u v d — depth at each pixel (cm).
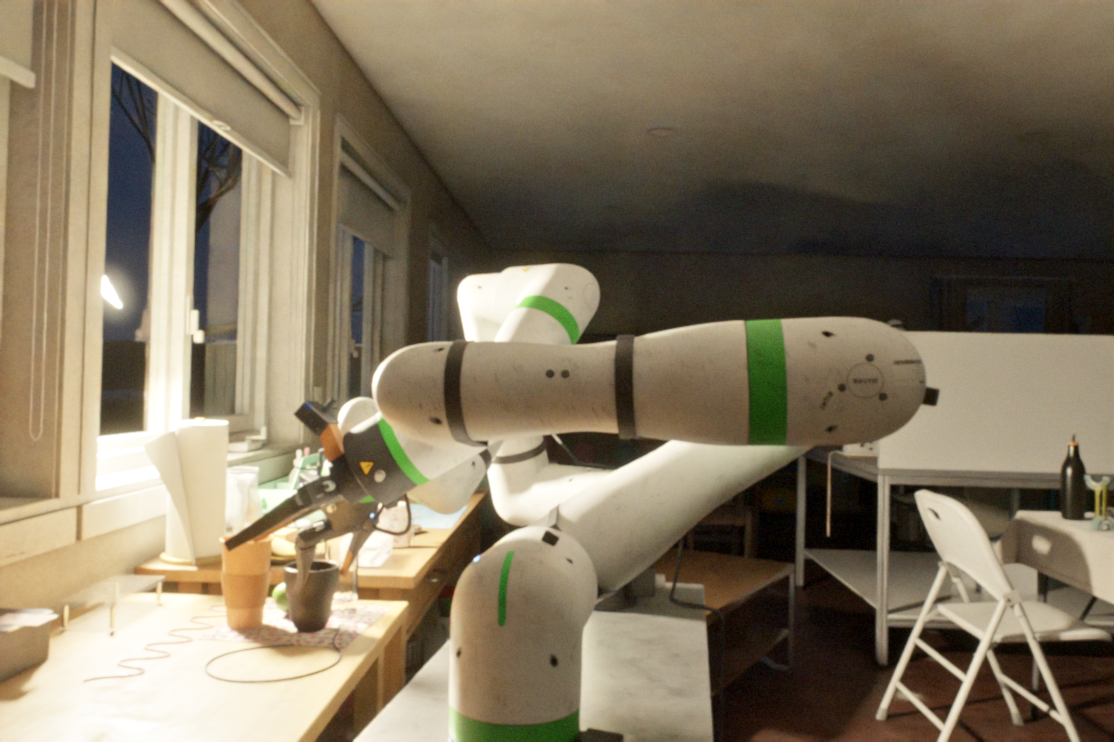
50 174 151.0
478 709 82.2
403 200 431.7
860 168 485.9
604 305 814.3
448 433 87.0
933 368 363.7
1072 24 288.6
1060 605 386.5
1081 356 361.6
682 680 121.8
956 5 276.2
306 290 282.3
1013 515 498.7
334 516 132.8
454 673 85.0
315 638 142.5
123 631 144.4
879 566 365.0
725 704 319.6
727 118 399.5
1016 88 351.1
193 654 133.5
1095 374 361.2
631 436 84.8
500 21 296.5
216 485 180.9
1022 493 532.3
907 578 434.1
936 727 302.4
